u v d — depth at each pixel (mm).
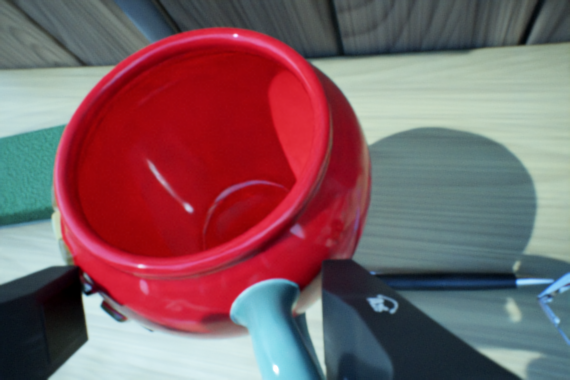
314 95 123
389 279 244
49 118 383
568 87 260
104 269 119
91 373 289
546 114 258
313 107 122
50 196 309
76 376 291
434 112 279
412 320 83
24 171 325
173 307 115
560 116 256
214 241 204
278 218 107
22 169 326
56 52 382
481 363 68
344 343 94
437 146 271
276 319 103
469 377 65
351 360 93
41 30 355
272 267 112
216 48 148
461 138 268
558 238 235
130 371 281
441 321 238
